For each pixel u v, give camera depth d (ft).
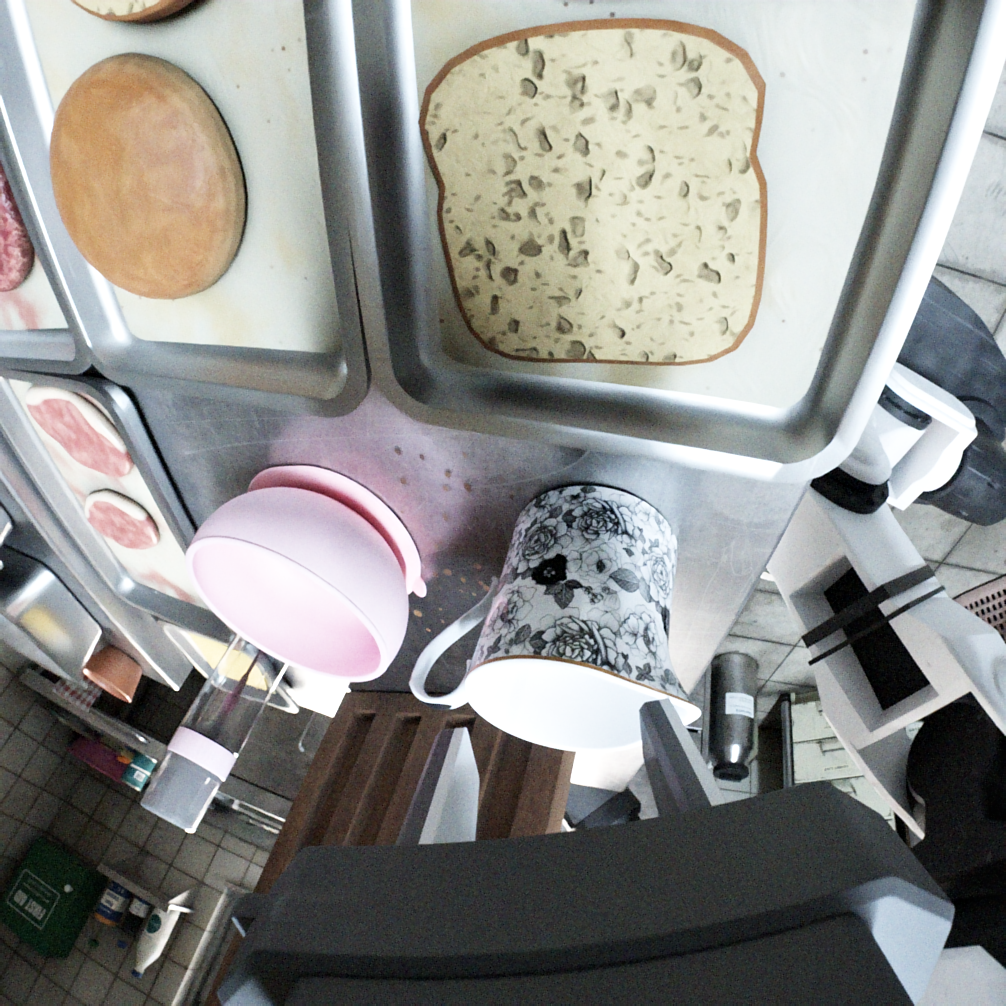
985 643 1.143
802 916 0.172
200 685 6.891
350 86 0.393
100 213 0.498
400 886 0.226
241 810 5.307
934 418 2.381
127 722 6.323
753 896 0.186
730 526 0.734
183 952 4.340
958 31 0.261
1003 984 0.598
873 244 0.418
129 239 0.517
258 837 5.402
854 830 0.204
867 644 1.481
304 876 0.235
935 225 0.350
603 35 0.340
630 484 0.729
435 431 0.750
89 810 5.334
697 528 0.752
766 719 6.507
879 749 1.390
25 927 3.840
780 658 5.503
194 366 0.717
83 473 1.096
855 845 0.195
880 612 1.446
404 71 0.421
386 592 0.814
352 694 1.513
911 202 0.359
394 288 0.556
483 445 0.746
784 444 0.572
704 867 0.209
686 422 0.599
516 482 0.779
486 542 0.888
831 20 0.310
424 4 0.376
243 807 5.337
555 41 0.352
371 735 1.350
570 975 0.174
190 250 0.542
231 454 0.904
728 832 0.226
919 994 0.186
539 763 1.065
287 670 1.584
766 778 6.154
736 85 0.341
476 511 0.842
